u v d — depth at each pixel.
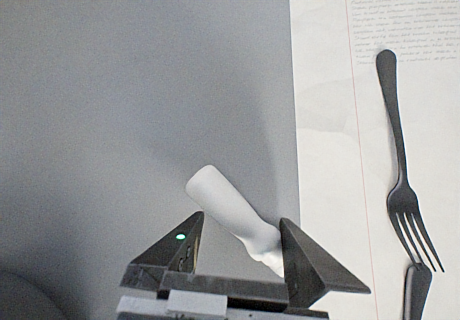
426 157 0.197
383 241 0.188
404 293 0.179
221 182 0.162
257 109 0.221
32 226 0.225
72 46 0.259
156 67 0.242
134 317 0.082
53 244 0.219
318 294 0.095
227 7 0.246
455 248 0.182
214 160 0.217
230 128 0.221
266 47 0.232
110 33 0.256
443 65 0.209
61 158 0.235
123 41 0.252
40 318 0.169
